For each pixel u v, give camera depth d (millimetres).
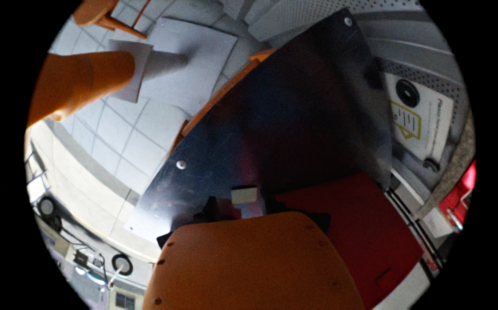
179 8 536
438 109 105
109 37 473
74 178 891
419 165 274
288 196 284
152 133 920
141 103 797
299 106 212
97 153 863
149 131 907
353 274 131
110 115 762
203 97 867
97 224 1343
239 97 192
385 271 112
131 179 1068
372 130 267
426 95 122
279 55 169
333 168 297
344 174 318
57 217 1052
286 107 210
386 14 92
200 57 736
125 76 207
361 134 265
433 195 167
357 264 143
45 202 698
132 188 1118
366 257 148
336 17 140
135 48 208
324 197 273
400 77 166
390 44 147
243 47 760
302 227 81
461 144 57
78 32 302
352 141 269
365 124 254
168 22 565
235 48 756
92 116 707
